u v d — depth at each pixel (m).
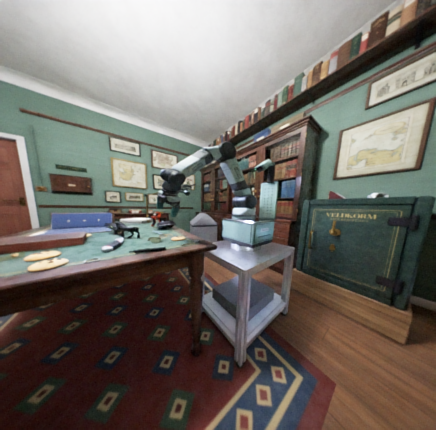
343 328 0.798
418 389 0.531
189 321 0.821
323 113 1.412
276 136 1.483
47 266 0.320
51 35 1.164
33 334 0.720
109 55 1.310
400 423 0.445
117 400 0.483
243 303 0.534
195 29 1.105
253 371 0.577
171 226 0.902
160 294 1.066
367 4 0.952
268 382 0.541
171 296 1.045
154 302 0.977
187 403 0.479
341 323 0.832
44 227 0.889
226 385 0.529
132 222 1.177
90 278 0.369
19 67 1.443
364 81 1.153
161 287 1.158
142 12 1.014
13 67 1.445
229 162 0.646
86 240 0.586
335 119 1.336
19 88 1.577
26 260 0.360
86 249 0.469
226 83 1.581
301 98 1.437
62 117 1.798
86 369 0.572
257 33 1.122
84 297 1.014
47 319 0.815
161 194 0.566
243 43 1.193
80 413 0.451
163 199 0.547
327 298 0.973
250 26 1.080
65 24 1.090
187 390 0.513
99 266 0.343
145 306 0.936
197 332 0.615
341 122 1.300
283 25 1.070
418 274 1.001
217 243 0.886
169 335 0.730
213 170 2.600
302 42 1.177
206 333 0.745
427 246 0.964
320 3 0.952
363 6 0.962
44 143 1.736
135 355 0.629
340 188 1.336
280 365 0.601
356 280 0.855
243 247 0.731
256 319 0.715
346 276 0.894
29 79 1.565
